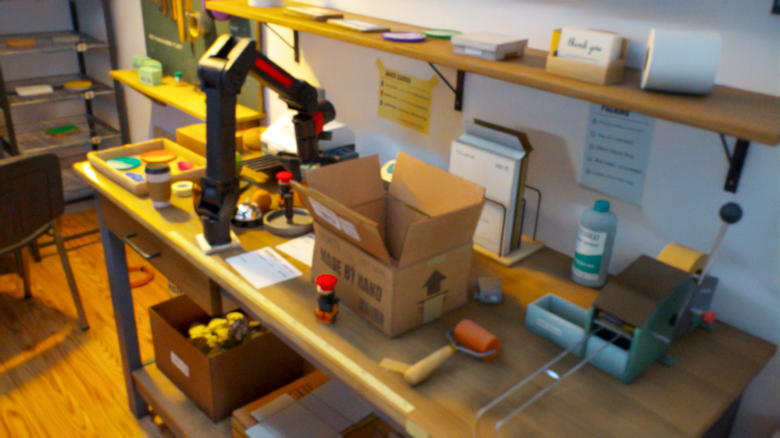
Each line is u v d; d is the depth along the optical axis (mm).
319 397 1852
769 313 1232
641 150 1332
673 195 1309
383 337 1180
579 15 1356
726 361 1159
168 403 2013
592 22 1339
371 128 1934
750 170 1190
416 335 1190
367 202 1376
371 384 1060
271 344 2000
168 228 1542
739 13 1136
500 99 1561
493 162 1410
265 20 1740
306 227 1544
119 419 2220
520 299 1320
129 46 3048
